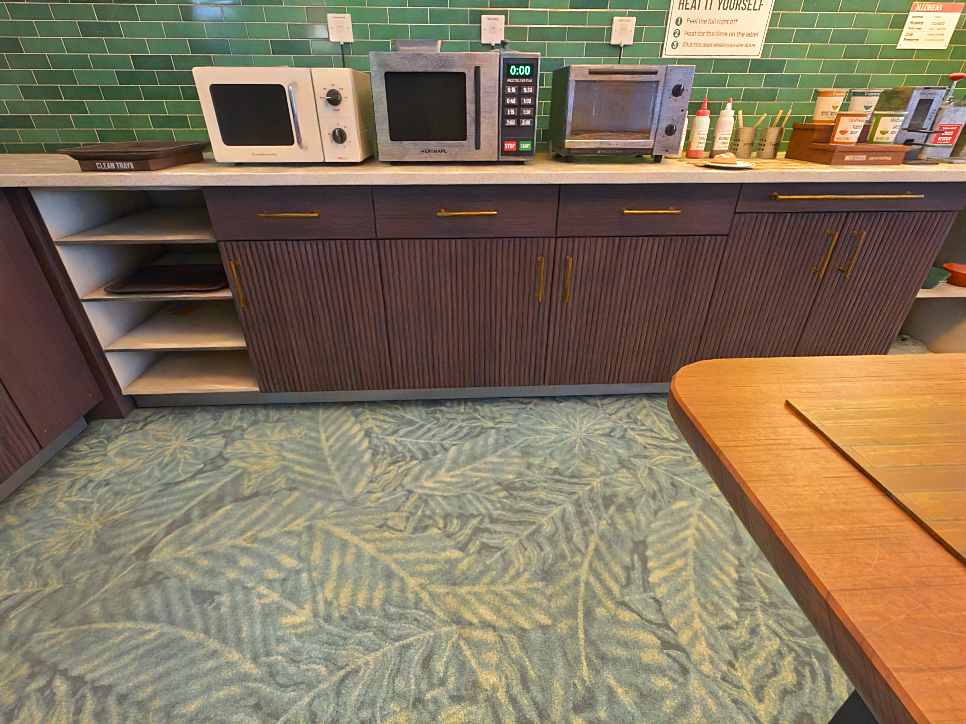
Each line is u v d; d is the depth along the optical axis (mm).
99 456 1618
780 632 1084
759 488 260
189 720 927
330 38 1711
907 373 372
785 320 1748
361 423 1788
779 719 930
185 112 1813
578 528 1348
